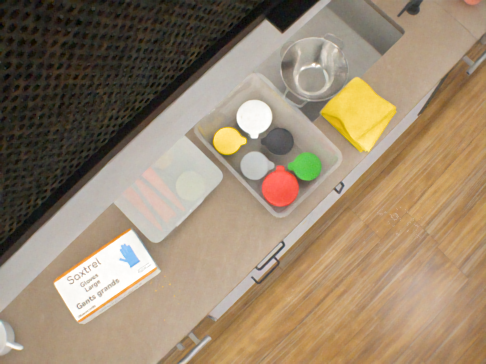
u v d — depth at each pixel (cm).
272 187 161.4
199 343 183.5
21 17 23.6
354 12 193.3
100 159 38.7
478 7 179.3
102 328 160.3
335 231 257.0
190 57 39.1
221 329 248.9
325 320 249.1
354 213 258.5
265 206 166.9
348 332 247.9
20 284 50.3
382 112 169.8
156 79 37.7
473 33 177.4
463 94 269.5
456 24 178.1
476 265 252.8
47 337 159.9
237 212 166.6
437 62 175.4
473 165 262.3
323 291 251.7
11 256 38.8
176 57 37.5
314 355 246.1
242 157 169.9
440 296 250.3
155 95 39.3
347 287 251.9
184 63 39.0
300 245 256.0
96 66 31.9
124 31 30.6
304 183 168.1
